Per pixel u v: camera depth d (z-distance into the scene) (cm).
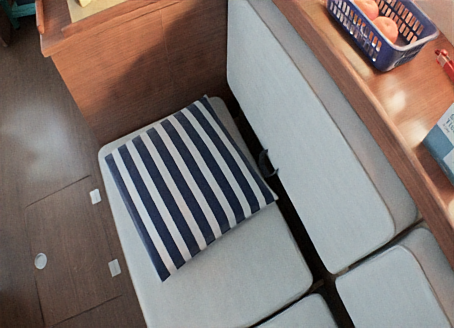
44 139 156.4
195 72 98.3
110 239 133.5
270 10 68.8
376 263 55.1
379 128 50.6
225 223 81.7
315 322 77.8
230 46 89.8
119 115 96.4
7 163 150.1
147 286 82.5
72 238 133.3
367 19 52.8
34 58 183.8
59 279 125.0
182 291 81.7
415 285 44.8
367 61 58.7
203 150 86.5
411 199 48.7
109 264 128.6
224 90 112.8
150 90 94.8
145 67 86.6
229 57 94.1
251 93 86.2
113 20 70.0
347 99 56.7
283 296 81.3
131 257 86.1
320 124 58.7
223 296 81.0
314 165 65.6
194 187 82.3
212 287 82.0
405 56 54.6
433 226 44.4
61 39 67.3
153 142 88.1
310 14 64.6
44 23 70.4
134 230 89.1
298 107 64.5
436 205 42.6
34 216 137.5
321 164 62.6
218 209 81.0
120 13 69.5
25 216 137.4
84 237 133.6
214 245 87.0
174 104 105.6
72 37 67.8
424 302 43.5
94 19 67.2
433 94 55.4
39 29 67.1
